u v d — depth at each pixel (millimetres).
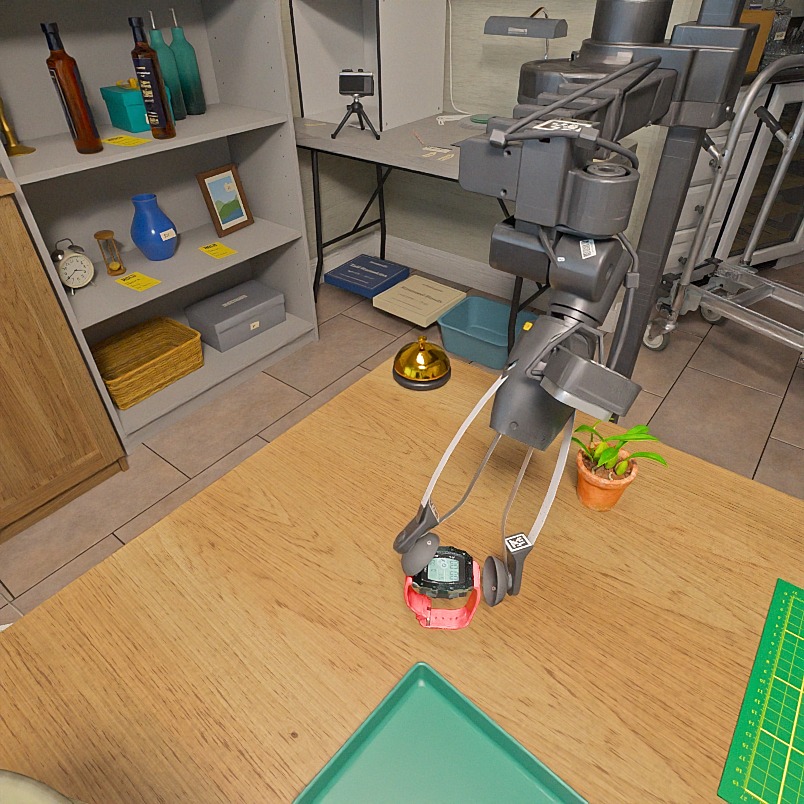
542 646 476
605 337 2279
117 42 1592
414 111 2100
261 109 1800
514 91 2077
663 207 724
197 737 421
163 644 479
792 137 1867
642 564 540
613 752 411
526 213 395
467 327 2337
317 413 725
